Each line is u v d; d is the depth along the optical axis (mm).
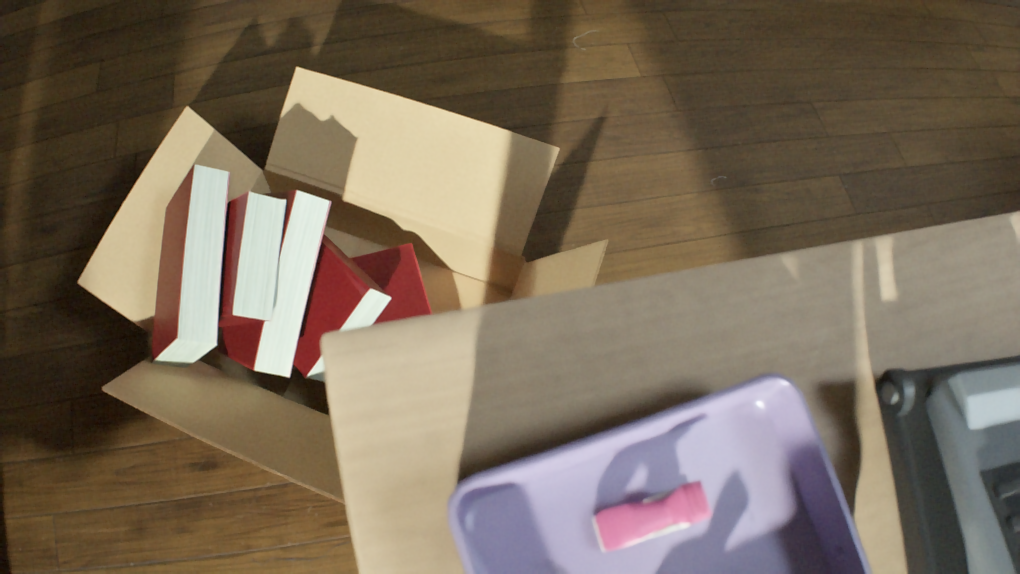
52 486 854
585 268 825
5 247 993
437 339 211
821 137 1222
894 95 1299
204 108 1129
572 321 217
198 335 704
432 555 186
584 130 1169
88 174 1060
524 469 178
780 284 229
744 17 1334
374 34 1221
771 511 194
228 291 731
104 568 820
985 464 173
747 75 1264
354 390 203
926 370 208
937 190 1207
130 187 1057
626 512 182
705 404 187
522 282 917
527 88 1196
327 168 947
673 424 198
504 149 916
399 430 199
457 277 1032
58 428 889
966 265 241
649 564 186
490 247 940
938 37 1411
